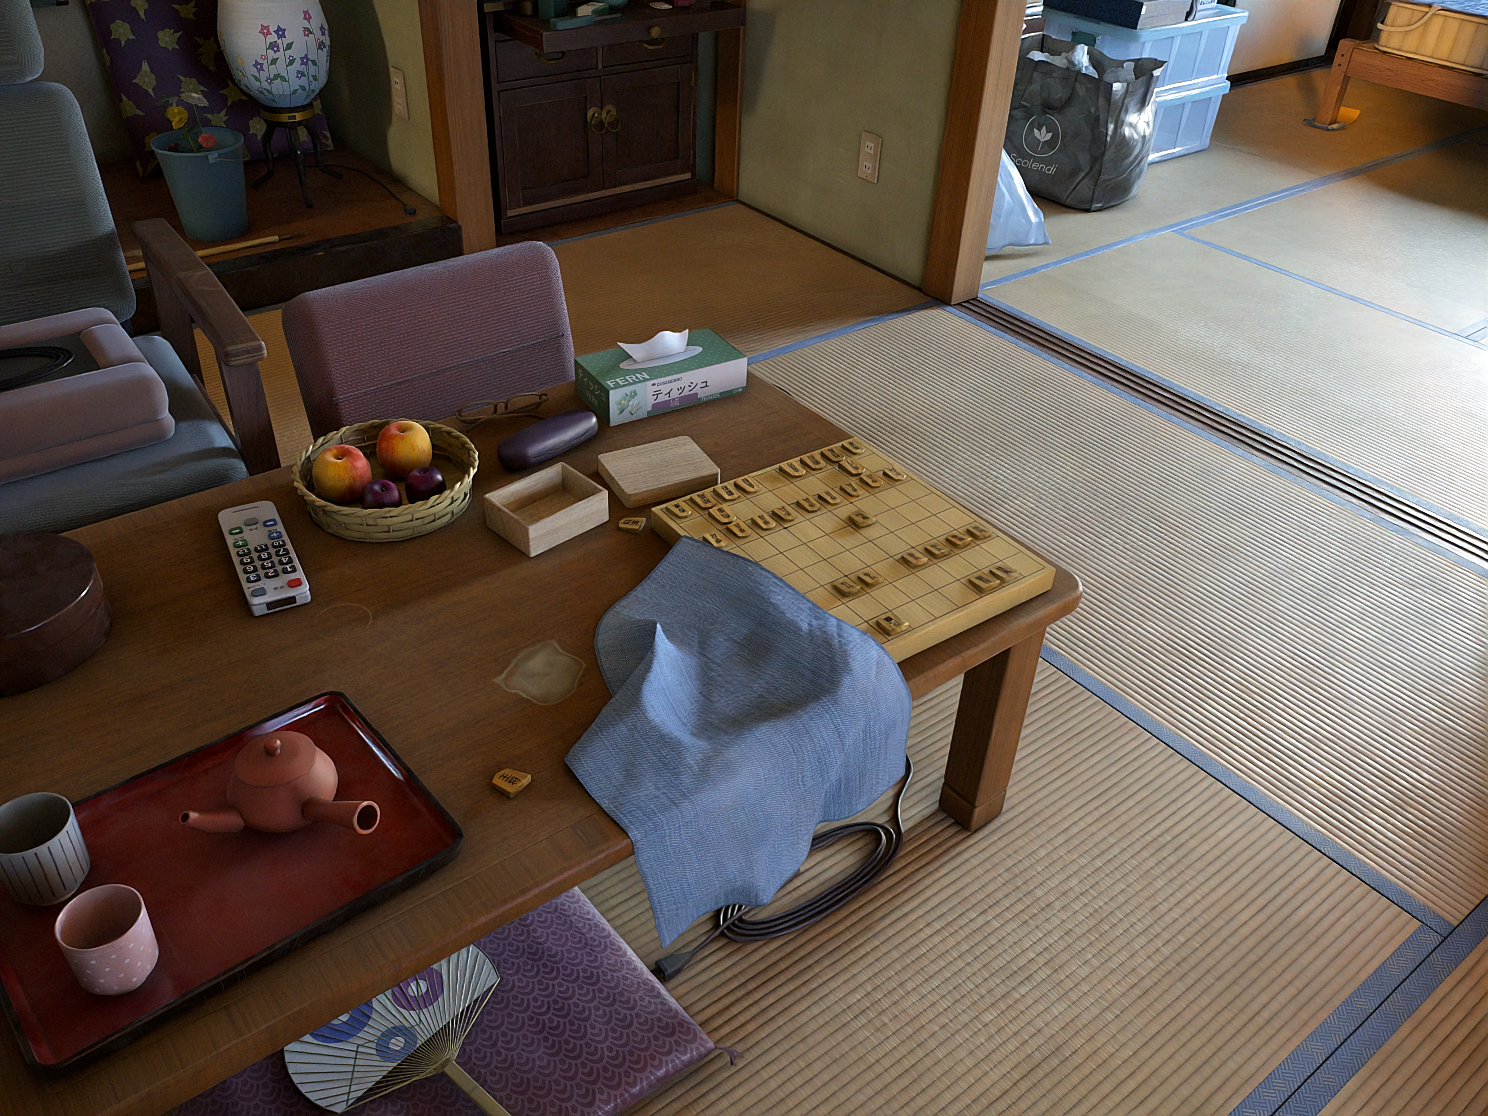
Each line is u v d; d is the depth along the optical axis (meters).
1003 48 2.999
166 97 3.110
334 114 3.911
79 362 1.736
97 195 1.946
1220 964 1.640
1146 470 2.690
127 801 1.204
